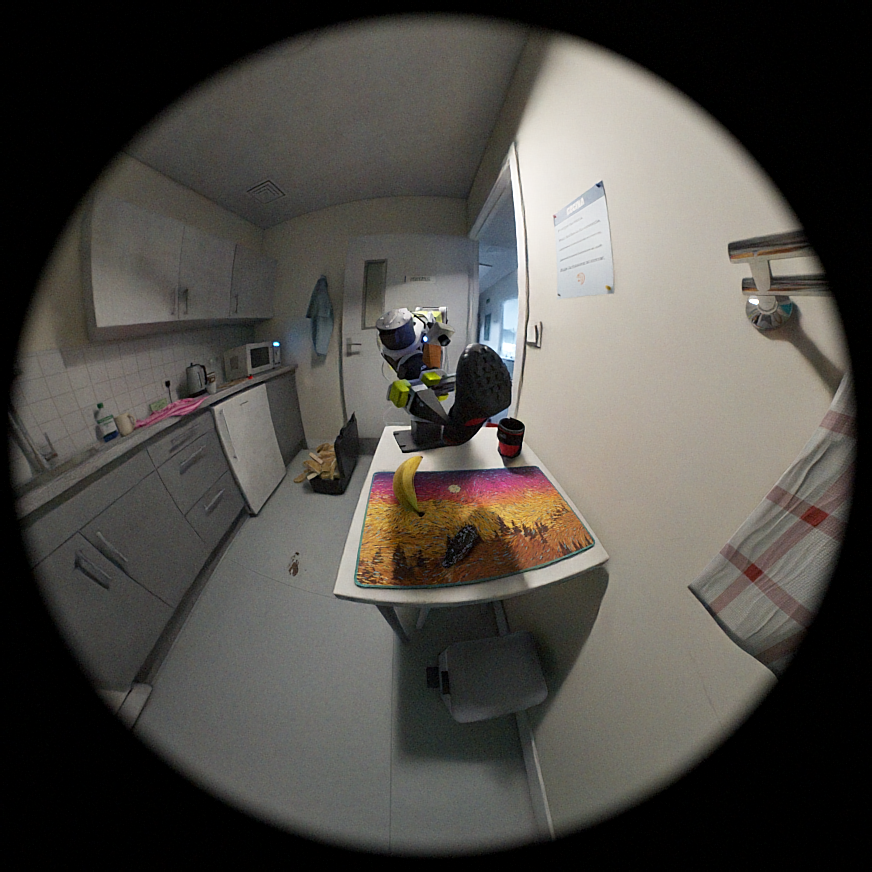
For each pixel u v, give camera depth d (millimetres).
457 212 1059
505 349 5478
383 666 427
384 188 801
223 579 526
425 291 1351
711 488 75
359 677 358
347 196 819
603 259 198
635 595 143
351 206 944
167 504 333
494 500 393
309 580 756
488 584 231
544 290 446
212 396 657
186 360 649
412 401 271
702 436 95
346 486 1514
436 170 608
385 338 275
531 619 420
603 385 302
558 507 361
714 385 72
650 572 135
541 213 304
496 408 222
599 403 319
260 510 1106
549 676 213
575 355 380
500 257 2268
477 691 192
